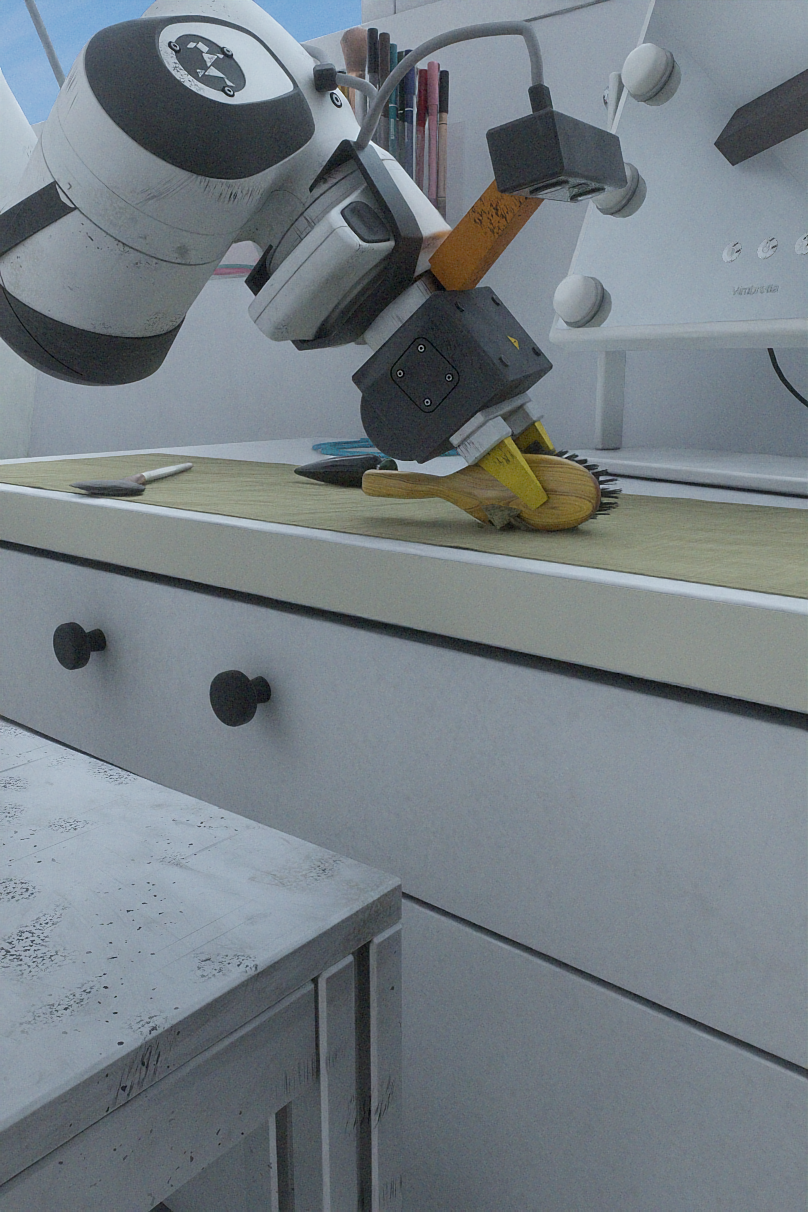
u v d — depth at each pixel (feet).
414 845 1.687
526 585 1.418
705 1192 1.420
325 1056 1.024
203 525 1.879
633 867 1.407
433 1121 1.774
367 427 1.766
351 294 1.616
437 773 1.624
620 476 2.601
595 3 3.138
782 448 3.000
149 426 5.057
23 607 2.436
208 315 4.614
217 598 1.927
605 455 2.718
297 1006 0.987
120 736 2.243
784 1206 1.341
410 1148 1.828
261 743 1.913
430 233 1.624
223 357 4.595
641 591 1.300
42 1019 0.849
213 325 4.603
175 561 1.957
